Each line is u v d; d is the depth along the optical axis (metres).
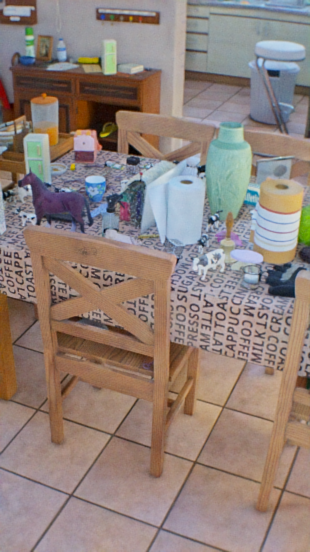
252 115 5.826
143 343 2.018
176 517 2.173
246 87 6.870
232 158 2.137
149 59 4.190
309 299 1.641
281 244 2.001
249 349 1.925
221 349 1.971
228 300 1.874
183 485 2.295
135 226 2.264
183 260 2.061
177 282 1.945
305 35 6.271
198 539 2.094
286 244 2.004
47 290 2.063
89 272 2.047
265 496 2.133
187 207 2.072
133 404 2.659
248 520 2.154
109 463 2.387
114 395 2.704
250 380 2.772
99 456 2.419
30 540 2.099
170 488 2.282
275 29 6.376
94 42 4.293
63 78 4.175
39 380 2.788
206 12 6.598
